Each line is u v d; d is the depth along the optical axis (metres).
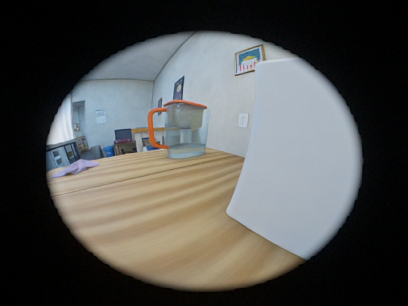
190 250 0.066
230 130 0.657
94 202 0.098
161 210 0.121
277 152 0.060
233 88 0.508
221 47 0.355
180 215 0.117
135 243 0.061
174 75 1.033
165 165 0.287
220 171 0.266
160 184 0.188
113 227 0.072
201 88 0.728
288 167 0.055
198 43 0.454
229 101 0.576
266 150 0.066
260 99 0.055
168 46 0.622
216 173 0.253
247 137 0.572
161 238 0.077
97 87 1.071
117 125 2.011
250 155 0.077
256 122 0.065
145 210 0.116
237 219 0.107
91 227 0.056
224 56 0.401
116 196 0.129
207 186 0.194
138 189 0.161
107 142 1.999
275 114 0.052
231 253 0.062
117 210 0.101
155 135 0.744
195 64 0.650
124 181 0.179
